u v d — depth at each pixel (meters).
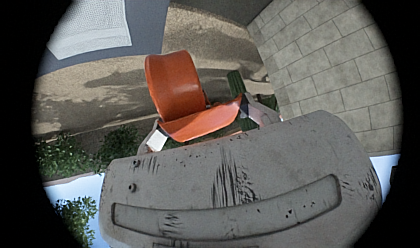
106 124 3.501
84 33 0.170
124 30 0.253
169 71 0.072
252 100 0.090
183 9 0.817
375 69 0.339
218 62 2.082
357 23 0.327
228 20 1.099
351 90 0.545
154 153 0.071
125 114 3.289
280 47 0.968
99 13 0.151
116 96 1.960
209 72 2.416
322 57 0.675
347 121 0.611
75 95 1.188
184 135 0.090
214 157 0.058
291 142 0.051
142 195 0.052
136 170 0.064
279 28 0.900
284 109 1.115
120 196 0.054
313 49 0.715
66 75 0.749
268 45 1.071
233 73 2.651
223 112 0.083
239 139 0.061
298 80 0.917
